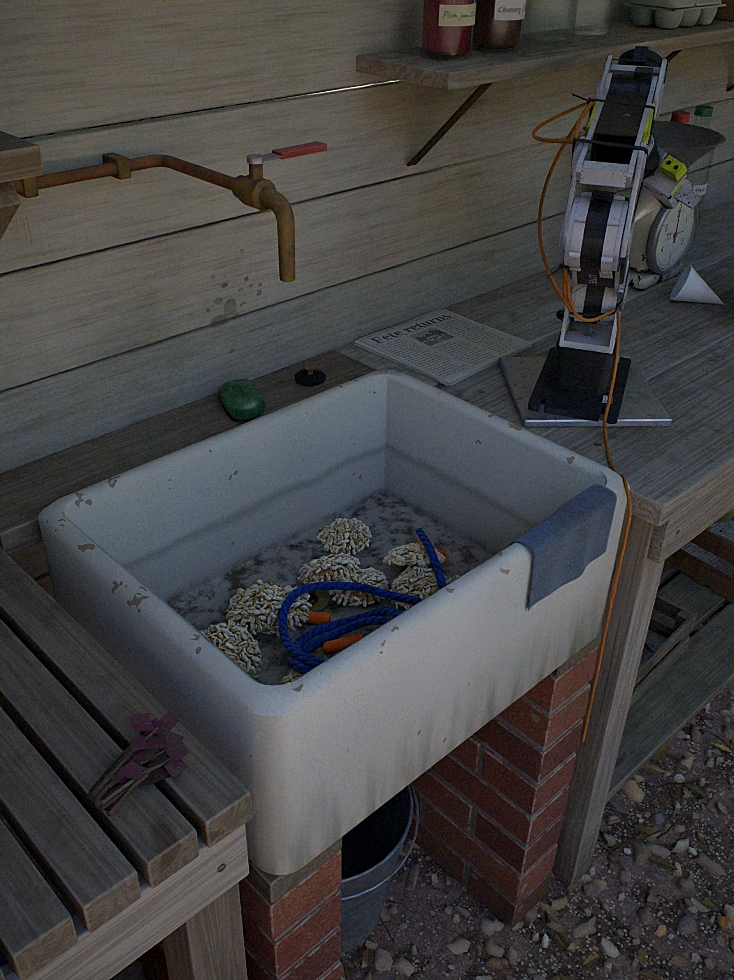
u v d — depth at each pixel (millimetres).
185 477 1218
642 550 1273
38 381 1202
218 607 1290
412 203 1543
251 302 1392
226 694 874
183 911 809
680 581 2108
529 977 1555
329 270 1475
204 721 940
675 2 1591
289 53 1259
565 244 1111
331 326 1529
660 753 1946
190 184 1235
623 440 1310
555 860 1685
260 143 1285
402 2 1356
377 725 971
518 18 1348
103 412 1289
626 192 1762
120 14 1080
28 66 1033
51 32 1035
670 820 1824
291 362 1499
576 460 1217
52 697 884
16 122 1049
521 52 1381
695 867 1738
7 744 835
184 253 1275
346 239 1473
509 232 1754
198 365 1371
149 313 1276
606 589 1248
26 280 1134
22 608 990
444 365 1486
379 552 1402
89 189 1140
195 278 1304
